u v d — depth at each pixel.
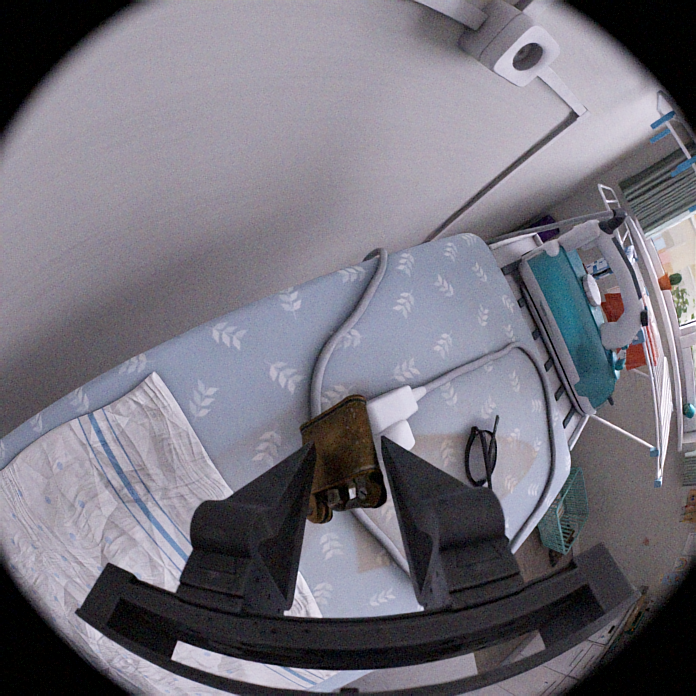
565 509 1.589
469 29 0.108
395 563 0.192
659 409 0.565
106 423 0.140
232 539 0.058
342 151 0.253
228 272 0.395
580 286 0.285
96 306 0.253
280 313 0.205
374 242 0.592
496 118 0.264
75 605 0.075
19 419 0.289
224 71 0.106
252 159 0.207
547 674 0.645
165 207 0.200
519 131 0.309
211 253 0.320
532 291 0.329
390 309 0.239
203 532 0.059
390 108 0.208
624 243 0.815
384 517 0.198
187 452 0.159
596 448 1.295
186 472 0.155
